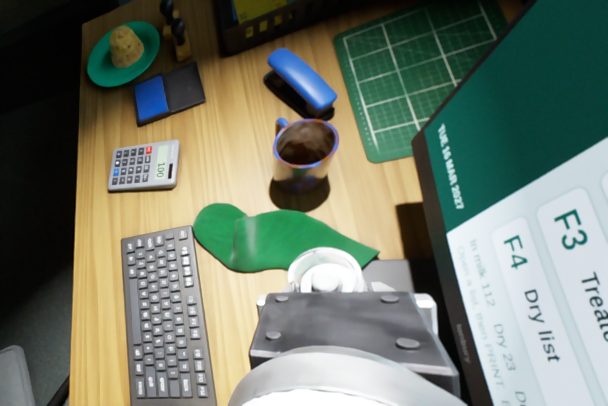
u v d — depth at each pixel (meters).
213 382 0.532
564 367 0.256
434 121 0.385
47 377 1.487
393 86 0.559
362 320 0.150
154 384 0.562
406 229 0.498
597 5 0.235
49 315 1.574
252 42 0.678
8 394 1.006
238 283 0.571
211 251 0.599
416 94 0.542
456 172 0.351
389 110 0.551
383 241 0.505
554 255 0.258
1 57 2.325
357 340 0.137
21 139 2.005
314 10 0.625
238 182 0.621
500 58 0.304
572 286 0.248
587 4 0.241
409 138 0.528
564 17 0.255
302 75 0.572
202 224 0.616
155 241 0.635
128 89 0.797
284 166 0.510
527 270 0.278
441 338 0.439
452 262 0.360
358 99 0.575
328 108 0.575
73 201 1.708
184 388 0.541
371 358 0.119
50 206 1.761
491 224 0.310
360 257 0.493
